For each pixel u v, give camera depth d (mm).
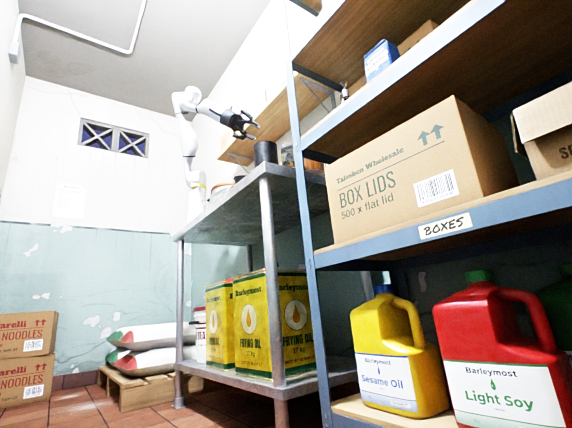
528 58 739
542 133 503
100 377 2280
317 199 1301
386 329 740
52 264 2409
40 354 1956
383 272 1210
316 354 836
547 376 484
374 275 1243
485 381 542
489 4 565
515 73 786
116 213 2779
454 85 811
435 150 658
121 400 1514
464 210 563
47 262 2394
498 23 636
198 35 2446
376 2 955
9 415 1641
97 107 2955
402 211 702
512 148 895
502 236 861
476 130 668
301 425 1124
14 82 2288
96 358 2395
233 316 1260
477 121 694
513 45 696
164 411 1461
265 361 975
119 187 2858
